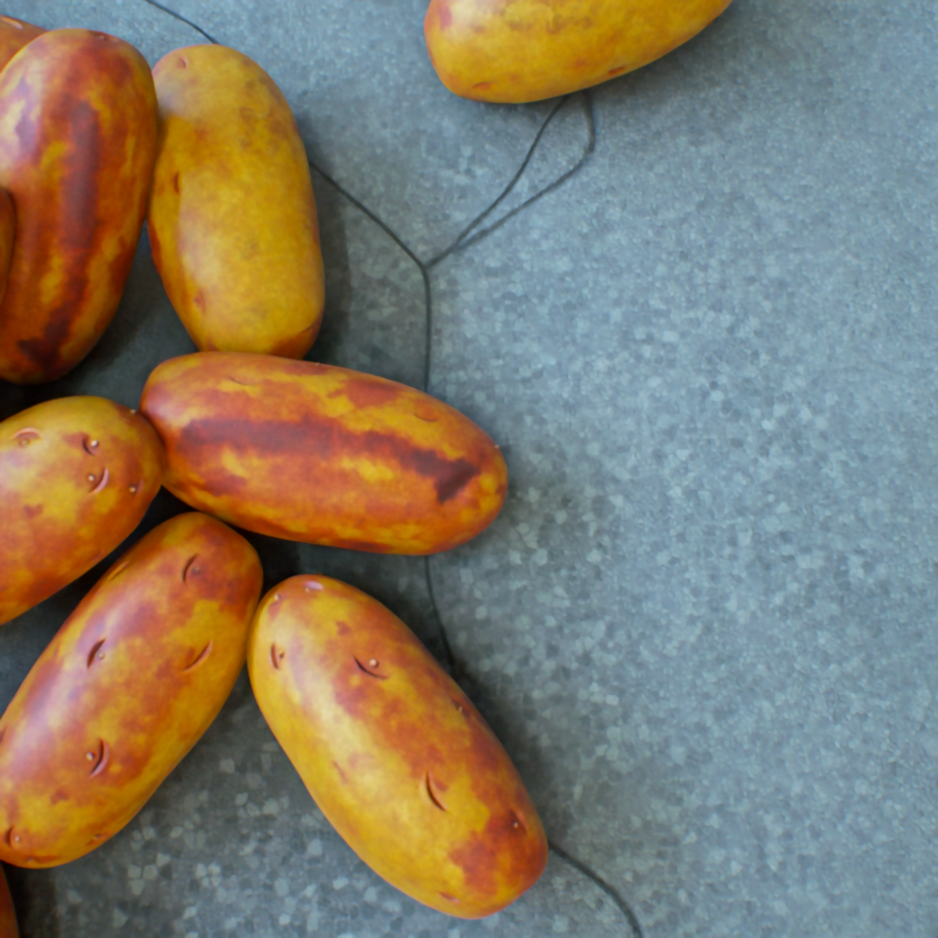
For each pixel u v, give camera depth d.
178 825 0.484
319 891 0.478
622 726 0.491
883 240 0.537
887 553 0.506
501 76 0.518
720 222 0.540
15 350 0.488
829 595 0.502
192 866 0.480
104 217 0.472
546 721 0.492
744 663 0.496
